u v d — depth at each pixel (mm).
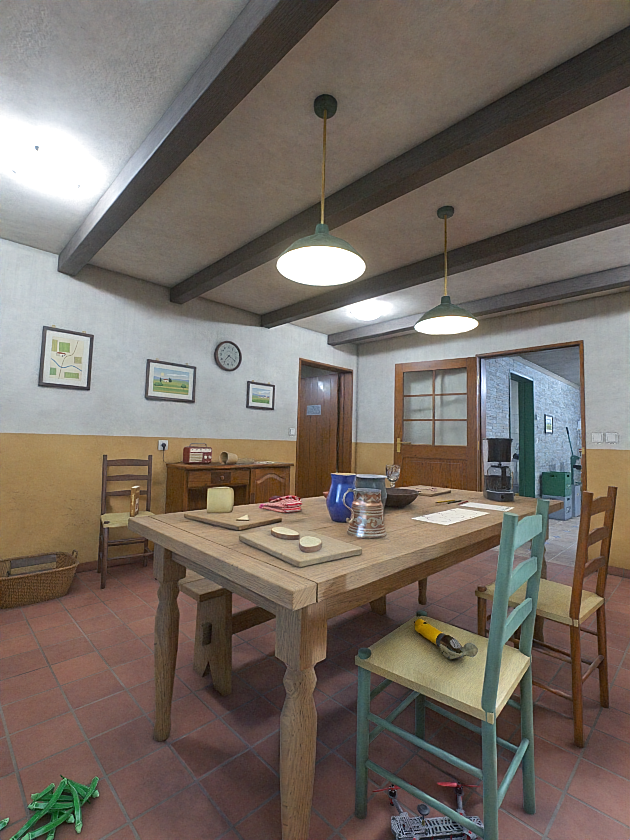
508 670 1062
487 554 3804
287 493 3964
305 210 2286
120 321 3256
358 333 4643
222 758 1283
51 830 1004
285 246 2484
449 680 1005
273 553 996
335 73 1427
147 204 2278
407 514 1641
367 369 5284
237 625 1790
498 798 931
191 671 1764
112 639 2019
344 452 5311
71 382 2982
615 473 3298
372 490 1320
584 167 1867
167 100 1561
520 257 2794
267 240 2536
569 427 7257
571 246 2615
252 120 1653
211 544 1094
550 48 1306
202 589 1568
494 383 4802
